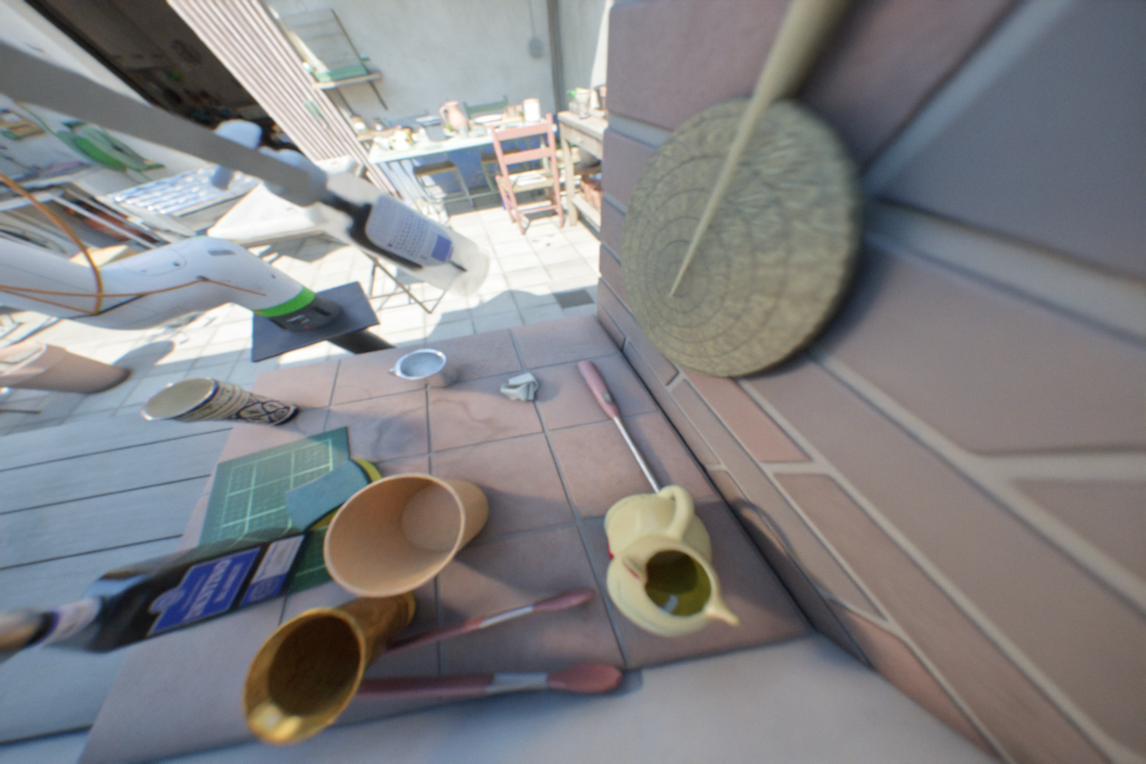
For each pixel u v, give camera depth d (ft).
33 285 1.218
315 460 1.183
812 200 0.296
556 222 7.979
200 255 1.529
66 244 8.619
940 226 0.255
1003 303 0.233
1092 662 0.271
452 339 1.581
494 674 0.719
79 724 0.890
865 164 0.280
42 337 7.121
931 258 0.266
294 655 0.660
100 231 8.969
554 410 1.217
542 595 0.826
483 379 1.379
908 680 0.501
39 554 1.248
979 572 0.330
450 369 1.289
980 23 0.194
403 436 1.220
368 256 4.282
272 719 0.560
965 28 0.200
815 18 0.240
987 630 0.356
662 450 1.056
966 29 0.200
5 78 0.276
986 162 0.213
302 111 7.588
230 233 3.516
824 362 0.415
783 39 0.258
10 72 0.275
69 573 1.183
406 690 0.689
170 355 6.023
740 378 0.618
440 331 5.525
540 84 8.033
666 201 0.523
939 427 0.308
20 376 4.551
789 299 0.367
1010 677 0.345
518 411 1.234
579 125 4.673
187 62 11.701
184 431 1.604
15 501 1.435
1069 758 0.321
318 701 0.597
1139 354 0.189
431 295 6.355
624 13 0.491
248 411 1.156
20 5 5.737
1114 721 0.273
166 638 0.862
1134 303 0.188
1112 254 0.183
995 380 0.255
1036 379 0.233
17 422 5.232
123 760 0.714
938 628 0.408
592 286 5.847
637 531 0.720
